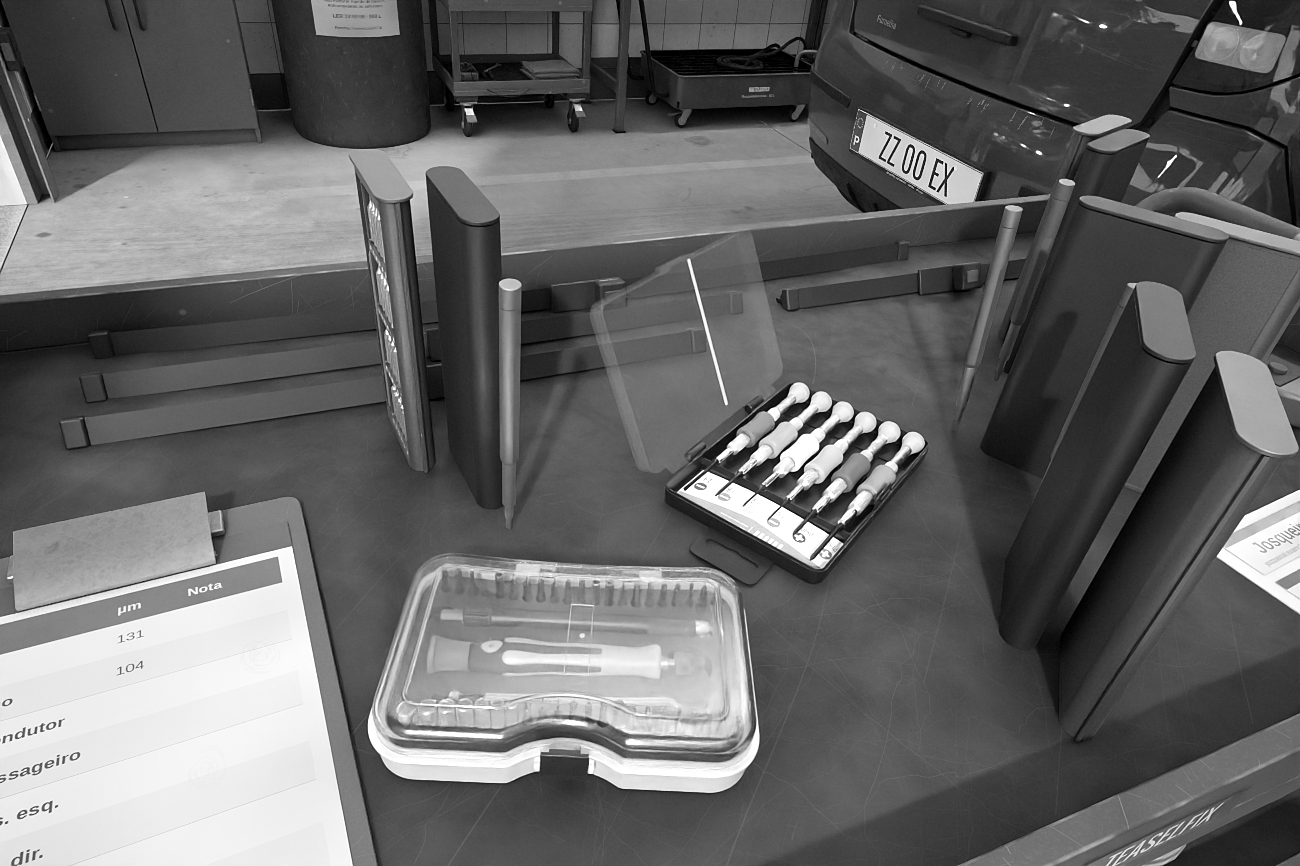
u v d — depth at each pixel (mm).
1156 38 1641
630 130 3827
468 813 315
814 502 475
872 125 2285
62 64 2914
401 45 3223
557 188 3174
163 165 3048
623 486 475
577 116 3608
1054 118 1855
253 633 371
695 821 319
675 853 309
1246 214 765
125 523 400
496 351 394
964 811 331
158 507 408
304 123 3333
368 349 550
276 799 311
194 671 353
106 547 391
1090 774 349
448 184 384
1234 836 628
